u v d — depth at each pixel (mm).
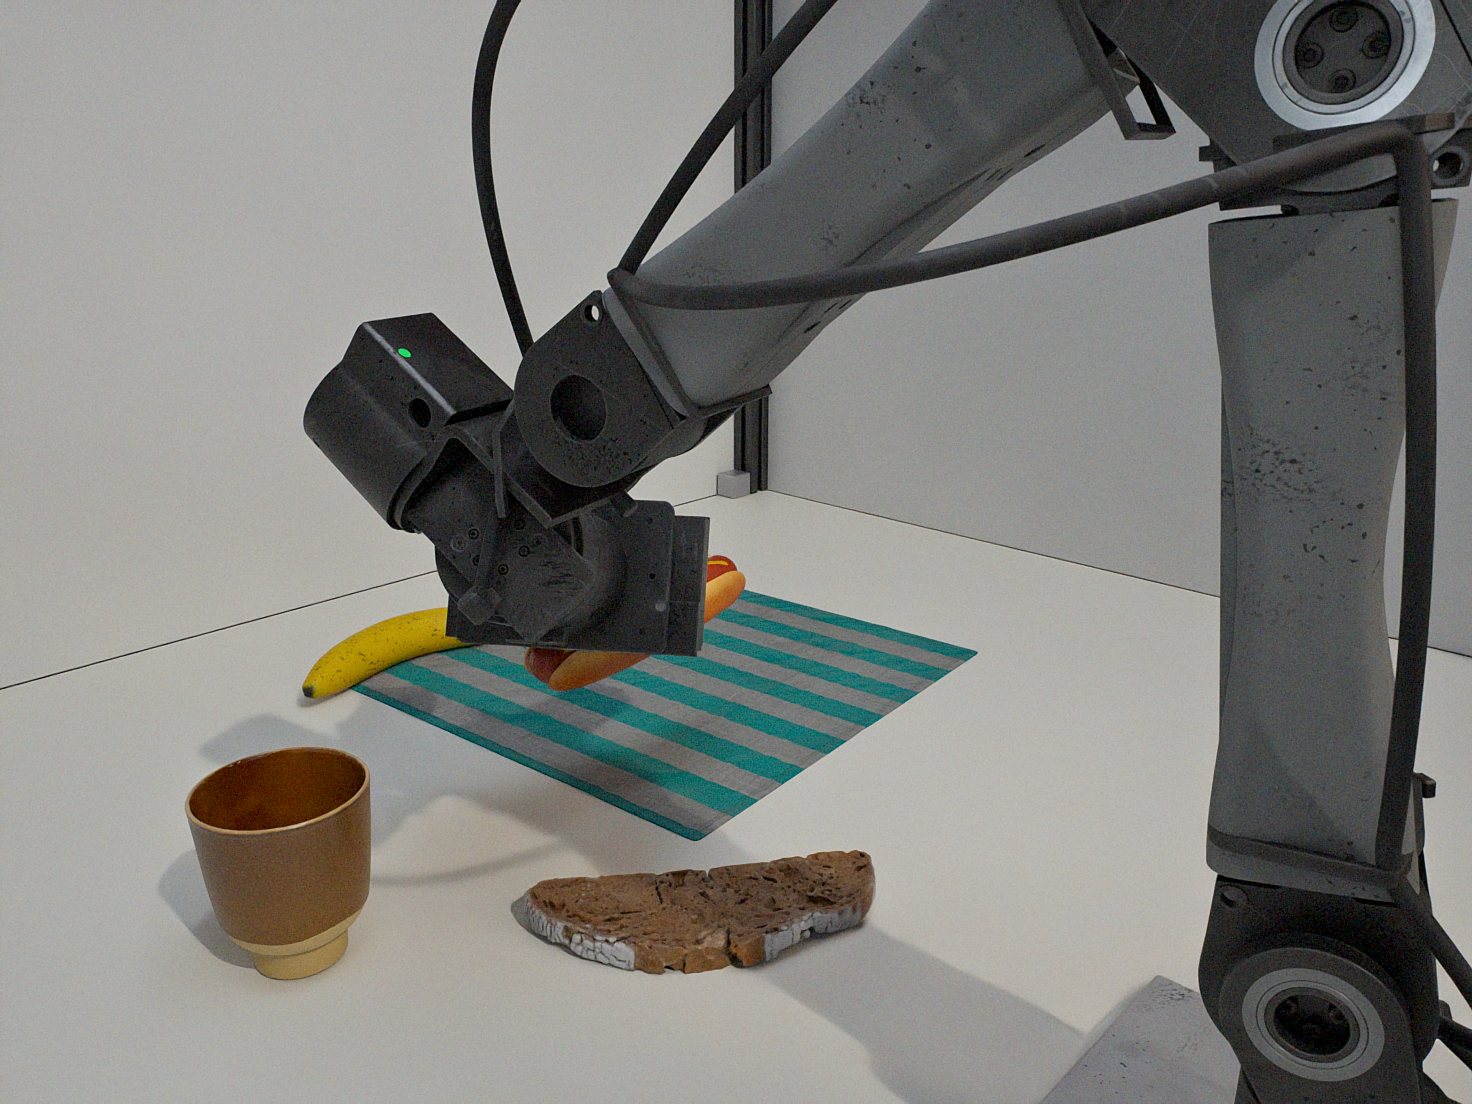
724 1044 503
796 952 563
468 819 679
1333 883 333
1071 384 1094
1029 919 589
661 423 397
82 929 579
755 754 754
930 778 727
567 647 550
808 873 603
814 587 1065
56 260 817
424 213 1018
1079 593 1051
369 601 1027
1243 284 301
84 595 879
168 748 763
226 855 502
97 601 887
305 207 939
